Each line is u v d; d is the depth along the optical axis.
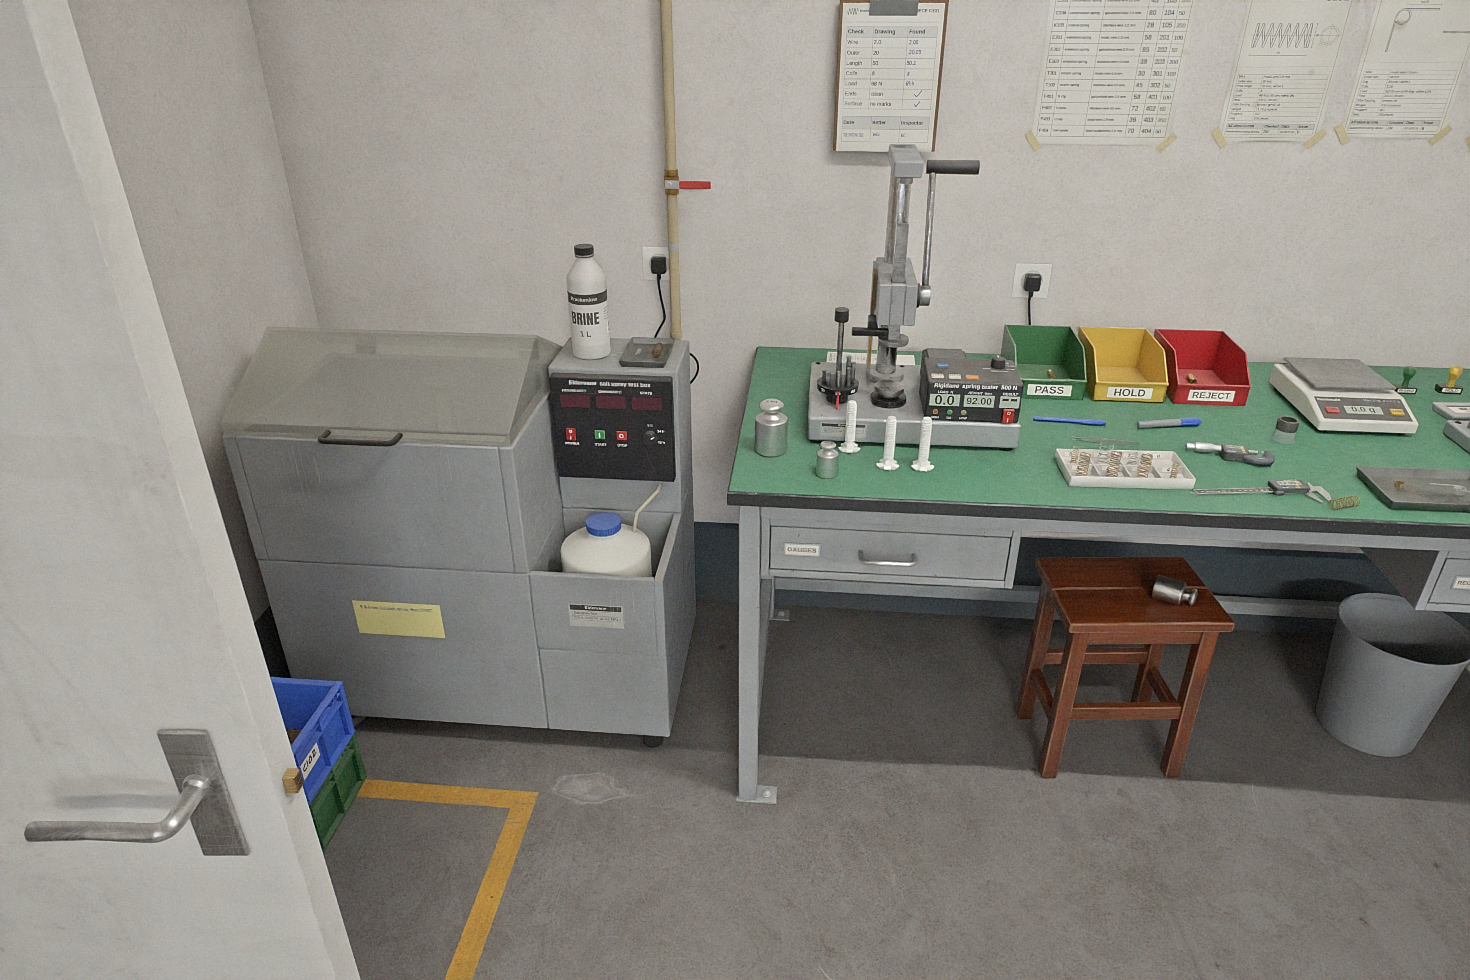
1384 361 2.256
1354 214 2.108
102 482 0.685
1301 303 2.211
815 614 2.721
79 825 0.771
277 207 2.274
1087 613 1.976
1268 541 1.692
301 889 0.892
